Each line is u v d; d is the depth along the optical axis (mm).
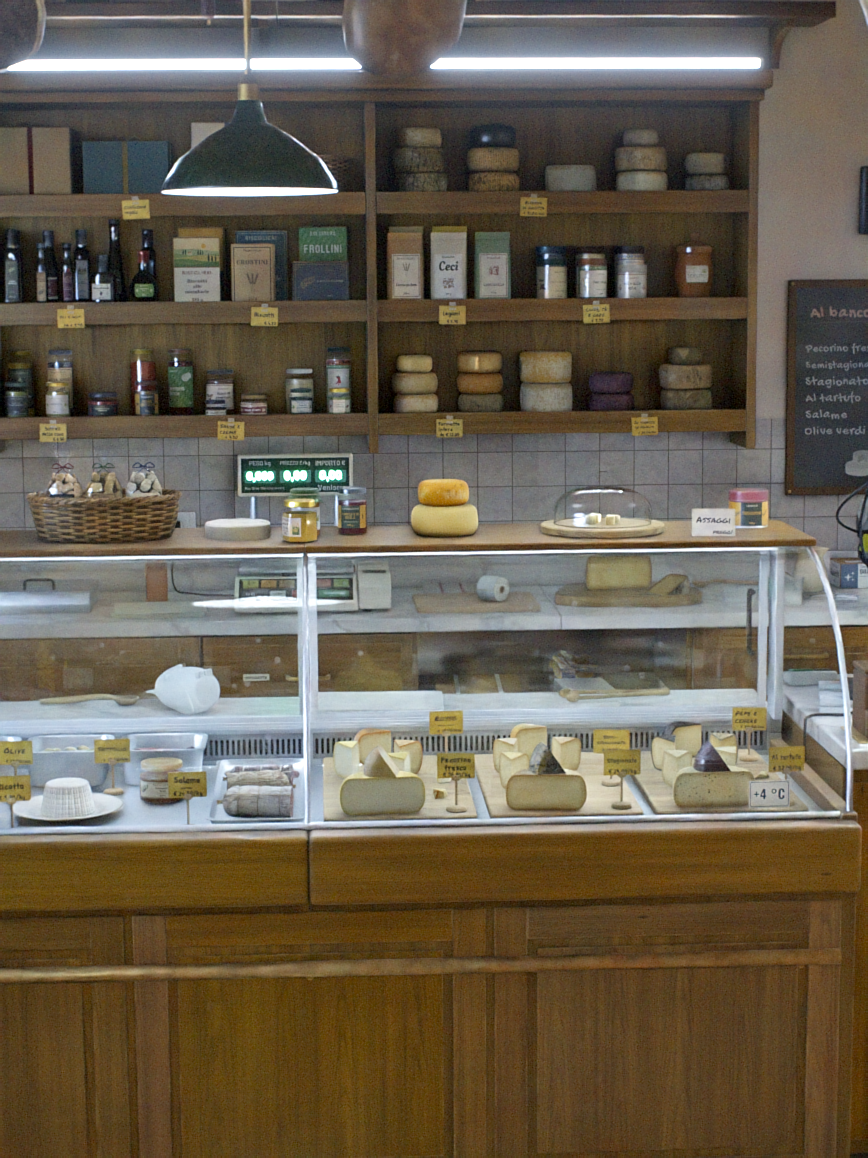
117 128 6103
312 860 3778
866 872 4077
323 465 6081
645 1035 3892
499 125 5999
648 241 6226
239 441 6251
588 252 6128
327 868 3780
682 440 6318
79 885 3761
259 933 3826
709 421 6070
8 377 6116
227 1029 3850
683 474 6333
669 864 3811
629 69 5871
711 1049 3902
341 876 3783
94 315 5940
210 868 3769
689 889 3820
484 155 5987
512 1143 3907
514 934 3851
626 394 6118
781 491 6355
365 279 6128
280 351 6216
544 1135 3909
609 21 6005
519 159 6174
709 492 6344
